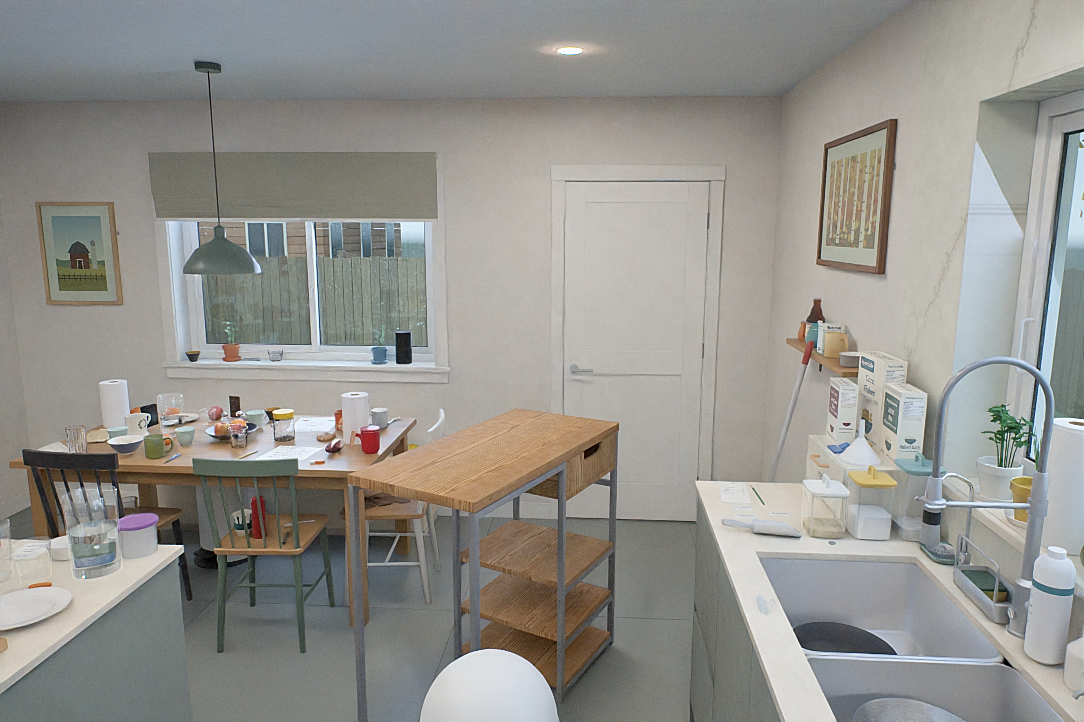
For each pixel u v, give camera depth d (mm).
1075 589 1463
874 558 1949
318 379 4488
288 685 2877
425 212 4234
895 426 2127
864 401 2367
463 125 4184
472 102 4159
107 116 4316
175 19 2613
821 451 2333
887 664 1507
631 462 4462
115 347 4558
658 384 4368
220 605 3078
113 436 3440
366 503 3522
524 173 4206
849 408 2308
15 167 4407
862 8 2449
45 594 1688
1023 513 1727
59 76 3610
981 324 2001
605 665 3019
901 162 2424
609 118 4122
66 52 3114
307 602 3517
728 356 4304
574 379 4391
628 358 4347
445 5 2436
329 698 2799
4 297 4492
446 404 4473
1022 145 1916
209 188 4280
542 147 4174
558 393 4395
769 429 4221
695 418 4381
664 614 3421
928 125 2201
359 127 4226
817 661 1517
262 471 2904
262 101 4239
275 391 4535
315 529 3245
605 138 4142
